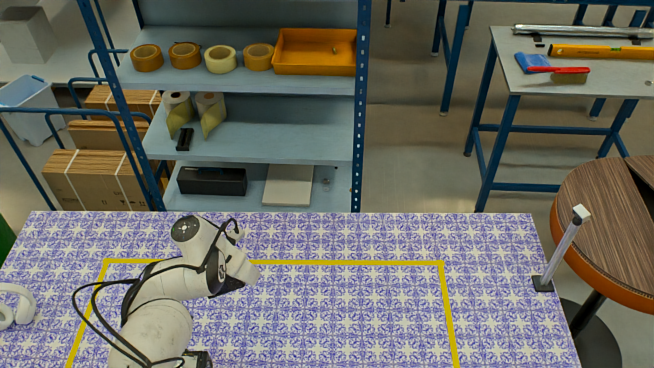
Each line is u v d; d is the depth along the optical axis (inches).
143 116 91.62
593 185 67.90
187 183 88.22
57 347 59.07
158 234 70.51
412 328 60.23
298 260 67.19
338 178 92.75
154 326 32.31
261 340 59.46
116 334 31.15
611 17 141.05
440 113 134.50
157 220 72.26
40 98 123.43
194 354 53.62
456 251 67.82
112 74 67.58
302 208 87.91
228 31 77.37
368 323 60.77
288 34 74.34
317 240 69.43
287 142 79.70
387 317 61.28
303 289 64.15
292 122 83.04
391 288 64.06
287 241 69.39
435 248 68.22
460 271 65.64
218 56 71.56
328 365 57.26
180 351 33.55
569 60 91.76
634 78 87.75
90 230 71.16
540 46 94.80
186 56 69.24
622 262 59.31
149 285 41.68
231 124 82.93
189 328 35.31
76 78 99.37
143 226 71.53
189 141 79.21
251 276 49.99
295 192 89.45
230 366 57.32
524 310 61.61
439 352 58.11
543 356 57.53
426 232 70.10
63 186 95.11
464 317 61.11
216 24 78.41
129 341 30.83
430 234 69.85
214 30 77.65
